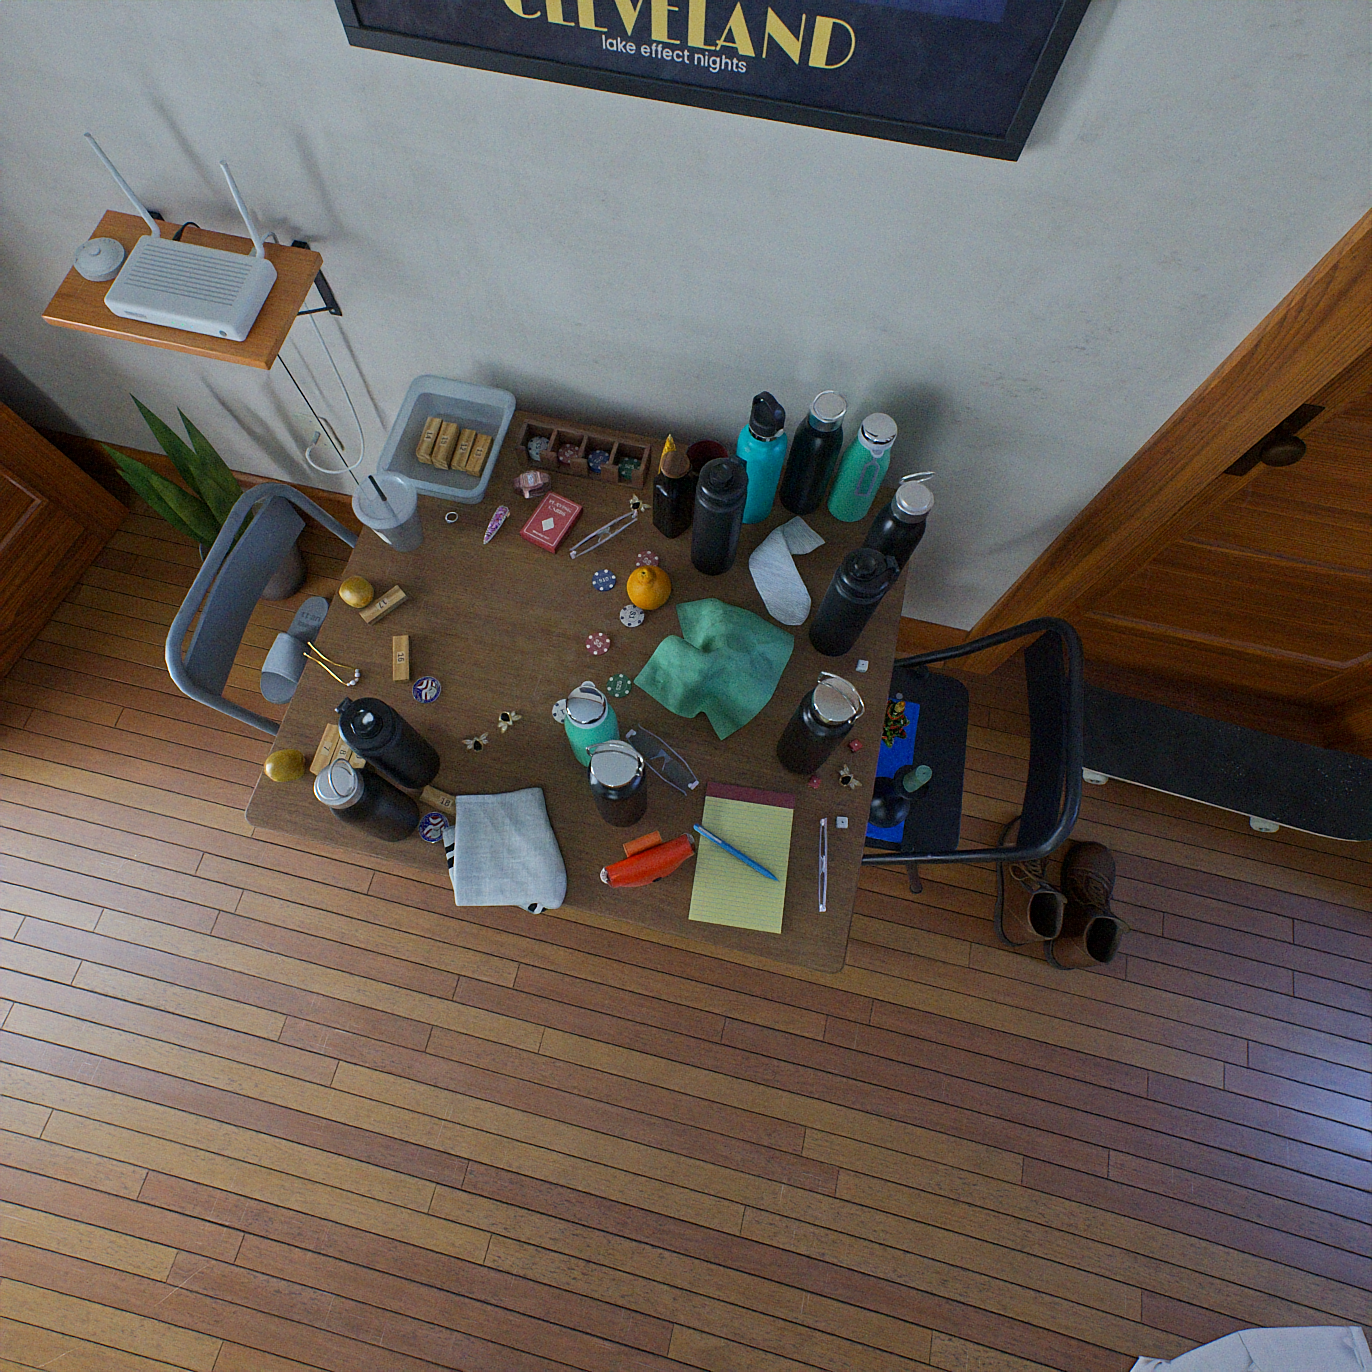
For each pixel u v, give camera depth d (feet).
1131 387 3.712
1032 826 4.205
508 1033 5.928
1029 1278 5.414
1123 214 2.987
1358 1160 5.637
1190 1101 5.753
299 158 3.668
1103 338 3.504
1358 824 5.978
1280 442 3.904
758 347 4.059
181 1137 5.723
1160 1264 5.439
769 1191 5.585
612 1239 5.500
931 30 2.548
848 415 4.361
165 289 3.813
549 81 2.984
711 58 2.783
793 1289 5.400
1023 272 3.304
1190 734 6.283
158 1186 5.627
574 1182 5.611
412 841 3.986
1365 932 6.123
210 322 3.757
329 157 3.622
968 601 5.880
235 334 3.783
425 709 4.209
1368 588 5.050
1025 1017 5.938
